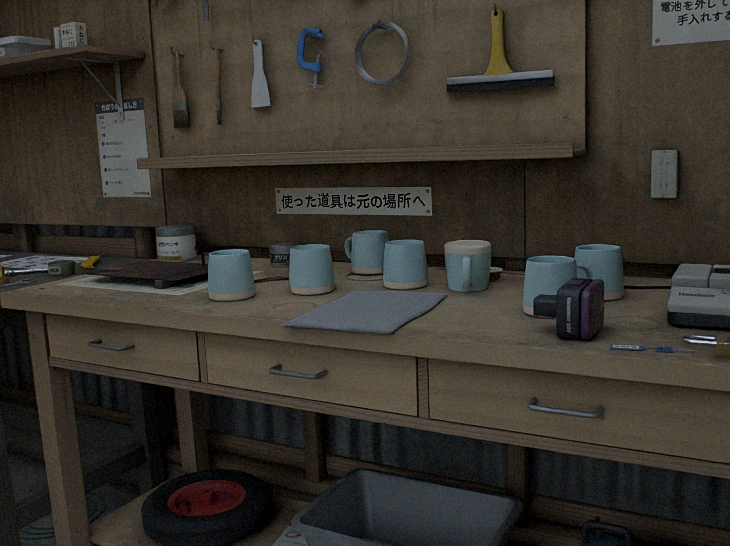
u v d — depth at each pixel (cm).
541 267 120.9
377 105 173.9
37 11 229.6
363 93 175.2
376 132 175.3
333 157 169.5
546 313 111.7
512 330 115.1
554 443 110.9
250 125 192.8
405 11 166.4
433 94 166.6
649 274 158.9
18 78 239.3
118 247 237.7
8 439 276.9
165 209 217.3
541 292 121.1
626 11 146.5
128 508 195.1
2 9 237.7
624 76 148.9
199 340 142.9
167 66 203.2
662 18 143.5
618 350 101.9
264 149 191.9
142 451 224.9
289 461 217.7
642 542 169.3
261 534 179.7
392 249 149.7
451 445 193.4
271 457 220.9
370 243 166.9
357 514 175.1
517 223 165.3
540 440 111.9
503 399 113.6
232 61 192.2
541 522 180.8
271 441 223.2
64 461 172.3
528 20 153.4
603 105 151.9
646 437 103.7
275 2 182.7
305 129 184.8
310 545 154.1
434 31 163.9
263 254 209.2
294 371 132.5
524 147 147.5
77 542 176.6
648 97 147.3
